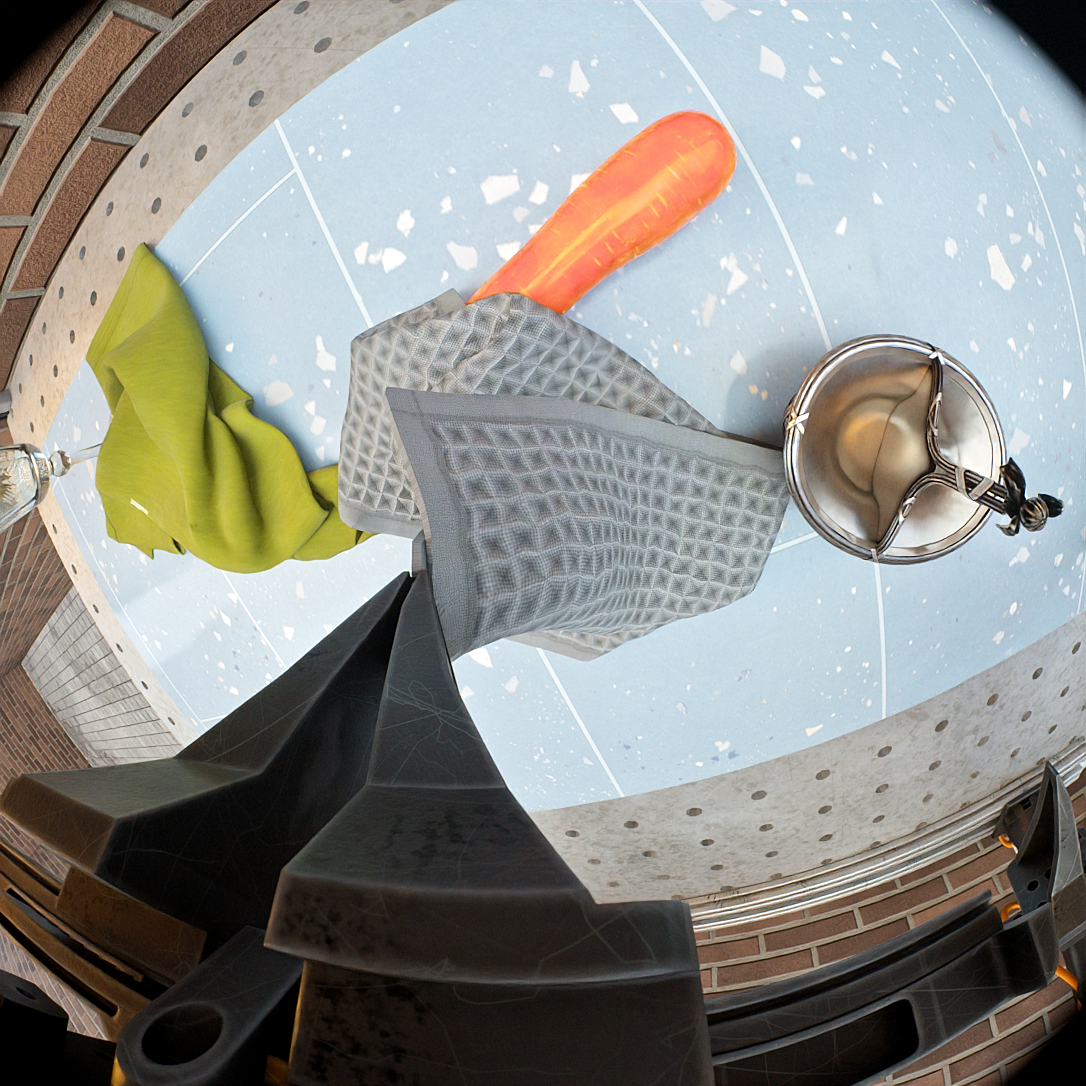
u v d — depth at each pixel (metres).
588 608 0.143
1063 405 0.140
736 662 0.239
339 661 0.067
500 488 0.120
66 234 0.213
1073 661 0.195
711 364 0.182
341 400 0.215
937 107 0.096
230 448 0.213
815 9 0.088
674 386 0.189
